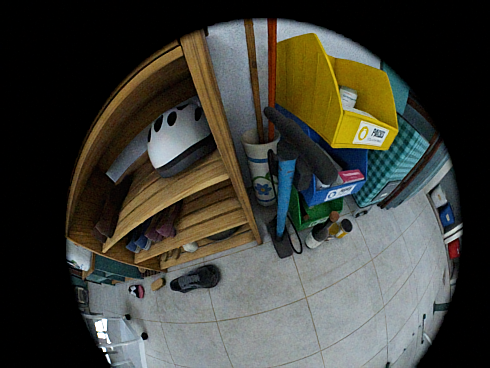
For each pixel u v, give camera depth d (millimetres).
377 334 373
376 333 378
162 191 225
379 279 505
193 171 240
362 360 323
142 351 322
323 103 151
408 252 512
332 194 392
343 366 342
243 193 269
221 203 441
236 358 440
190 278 527
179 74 78
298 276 584
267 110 180
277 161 269
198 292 588
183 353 435
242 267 624
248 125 434
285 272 597
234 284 595
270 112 173
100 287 575
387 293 459
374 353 317
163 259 577
